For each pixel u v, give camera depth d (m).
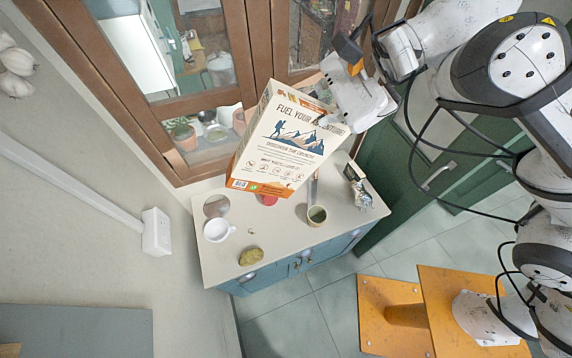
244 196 0.998
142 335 0.432
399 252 1.635
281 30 0.559
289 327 1.372
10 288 0.257
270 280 1.303
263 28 0.540
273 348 1.312
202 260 0.833
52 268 0.314
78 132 0.465
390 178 1.016
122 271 0.460
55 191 0.361
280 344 1.322
